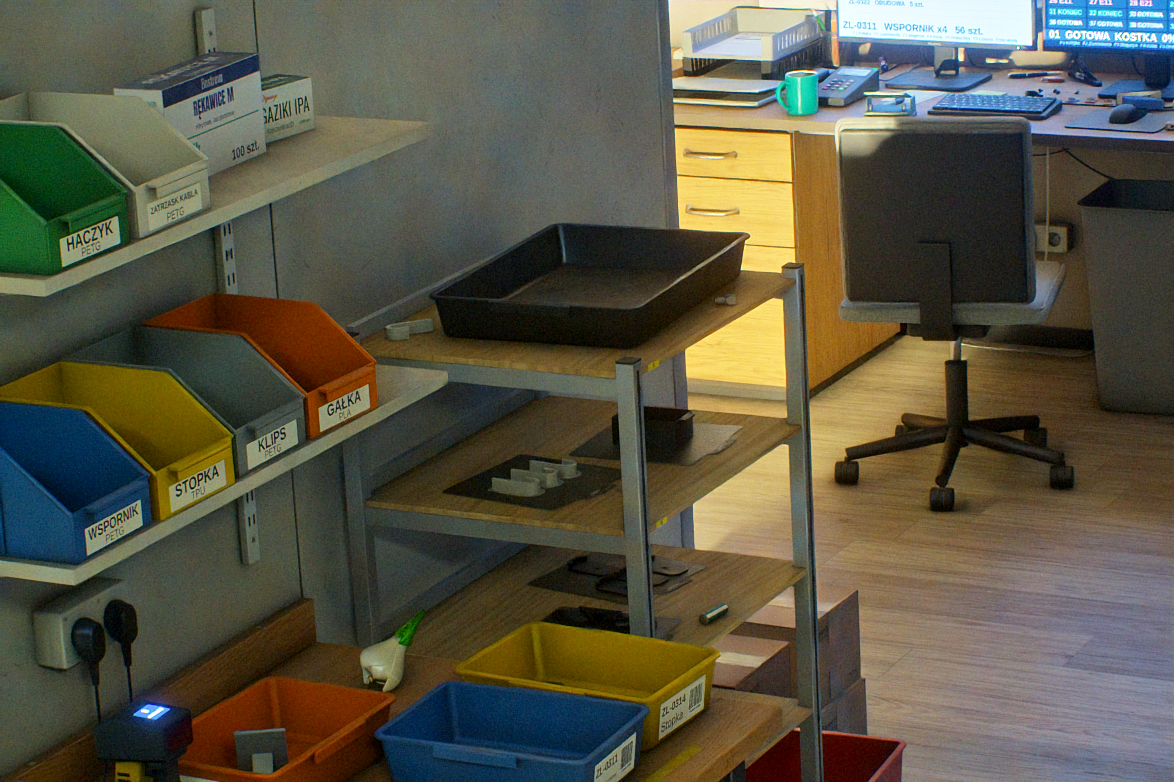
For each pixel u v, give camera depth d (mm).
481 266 4728
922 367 9001
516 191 5084
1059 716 6664
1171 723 6600
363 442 4640
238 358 4168
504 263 4785
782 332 8682
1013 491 7987
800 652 4977
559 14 5154
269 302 4323
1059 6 8556
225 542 4486
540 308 4521
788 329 4844
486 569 4985
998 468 8157
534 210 5137
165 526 3898
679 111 8625
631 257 4900
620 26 5328
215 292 4368
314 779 4116
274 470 4087
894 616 7240
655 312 4552
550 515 4547
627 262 4904
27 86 4039
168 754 3960
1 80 3995
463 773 4095
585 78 5243
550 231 4919
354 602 4780
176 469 3894
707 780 4174
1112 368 8500
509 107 5045
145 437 4061
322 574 4701
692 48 8991
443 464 4786
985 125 7616
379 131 4298
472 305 4574
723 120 8542
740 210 8645
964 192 7654
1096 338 8499
